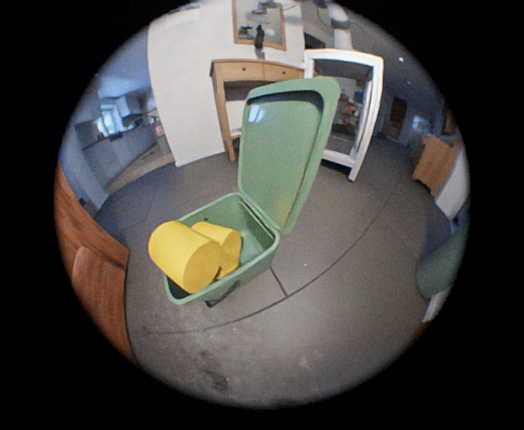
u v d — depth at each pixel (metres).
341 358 0.088
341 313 0.197
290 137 0.146
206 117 0.870
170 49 0.276
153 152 2.113
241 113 0.988
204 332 0.179
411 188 0.570
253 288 0.288
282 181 0.182
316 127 0.112
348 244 0.358
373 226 0.393
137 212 0.541
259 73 0.557
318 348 0.135
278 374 0.088
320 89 0.088
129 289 0.207
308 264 0.330
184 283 0.110
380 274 0.243
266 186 0.219
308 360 0.112
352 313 0.186
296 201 0.158
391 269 0.238
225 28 0.307
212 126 0.952
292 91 0.110
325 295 0.249
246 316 0.228
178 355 0.096
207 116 0.868
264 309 0.243
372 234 0.367
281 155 0.169
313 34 0.650
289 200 0.180
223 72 0.474
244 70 0.498
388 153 1.290
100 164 0.794
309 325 0.193
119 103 1.161
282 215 0.202
